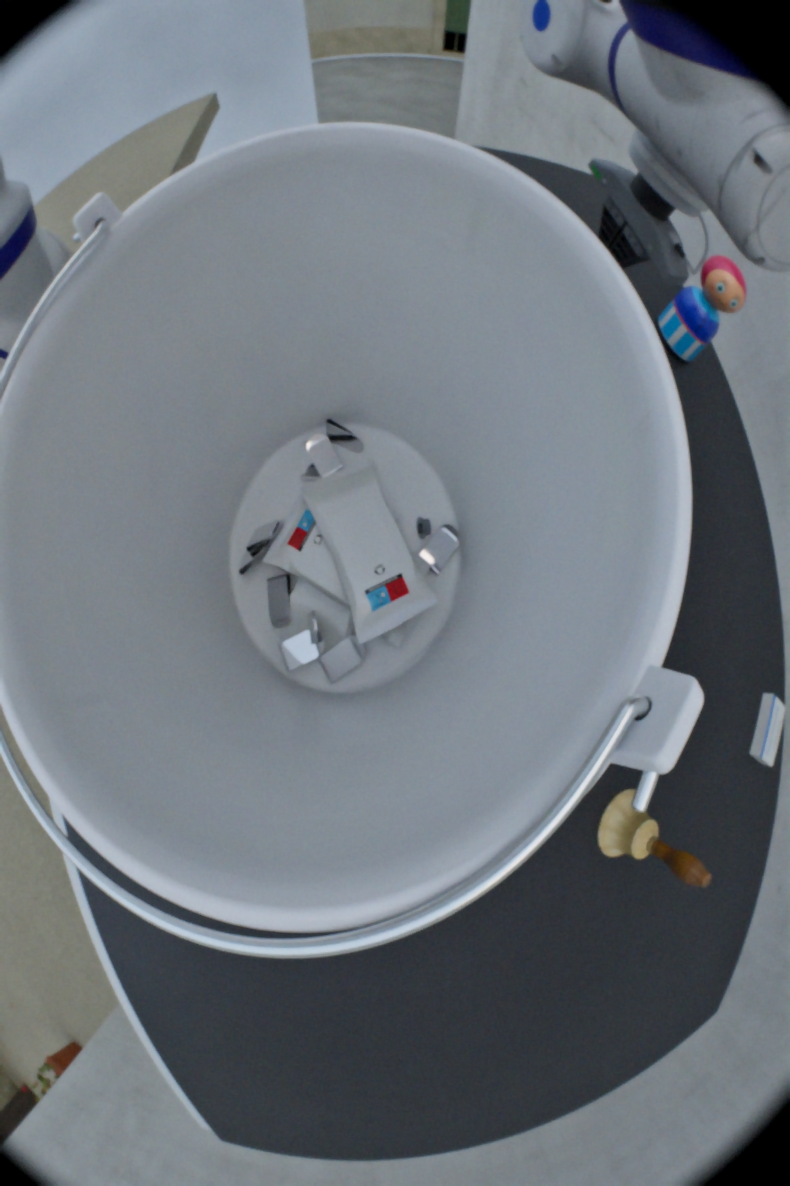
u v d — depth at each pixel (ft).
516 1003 1.045
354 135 0.349
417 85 5.498
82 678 0.420
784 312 0.682
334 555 1.047
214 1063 1.018
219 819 0.378
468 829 0.289
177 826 0.332
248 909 0.249
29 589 0.375
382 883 0.266
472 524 1.047
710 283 0.800
